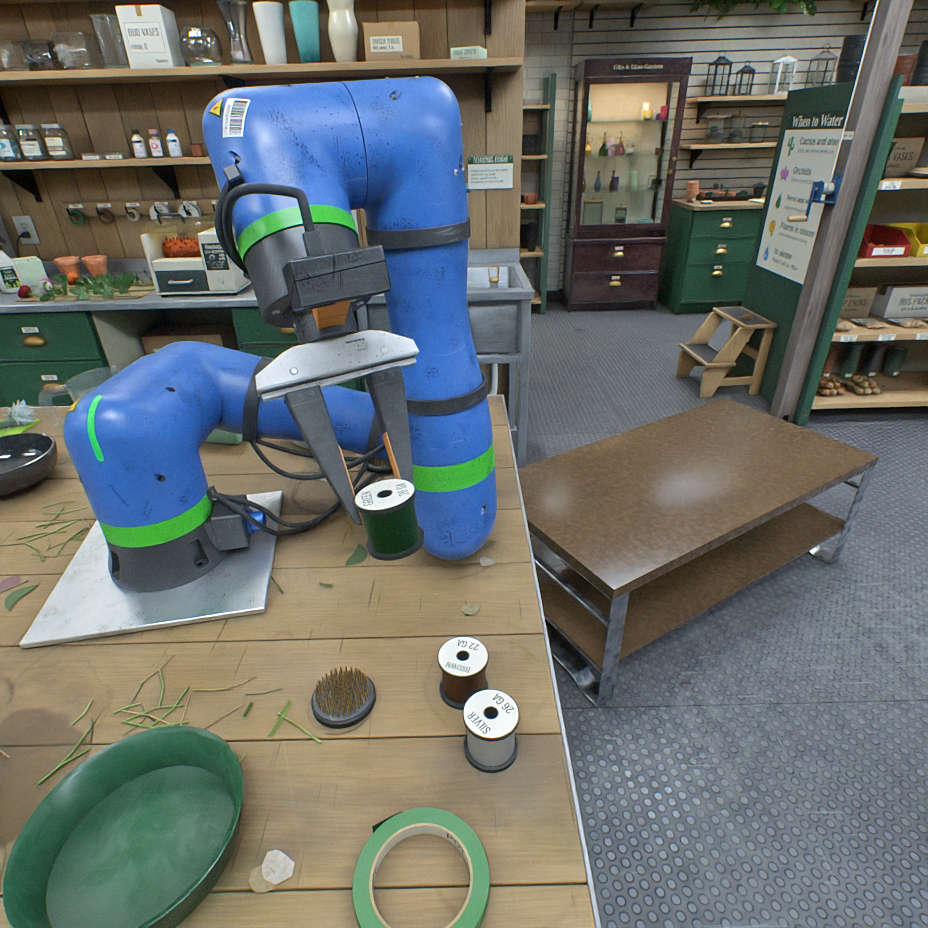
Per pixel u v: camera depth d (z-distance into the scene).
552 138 4.460
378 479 0.984
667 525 1.611
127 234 2.681
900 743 1.498
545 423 3.205
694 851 1.286
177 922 0.425
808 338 2.897
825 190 2.582
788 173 3.102
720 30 4.483
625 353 4.182
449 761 0.537
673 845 1.298
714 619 1.893
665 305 5.268
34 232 2.666
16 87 2.394
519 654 0.645
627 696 1.643
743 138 4.856
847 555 2.158
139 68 2.167
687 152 4.897
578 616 1.699
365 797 0.510
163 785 0.520
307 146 0.471
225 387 0.817
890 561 2.122
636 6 4.291
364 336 0.501
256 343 2.332
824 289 2.777
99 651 0.665
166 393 0.703
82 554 0.807
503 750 0.520
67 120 2.453
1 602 0.740
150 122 2.461
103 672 0.638
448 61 2.145
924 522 2.324
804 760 1.464
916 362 3.383
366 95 0.491
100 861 0.466
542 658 0.640
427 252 0.557
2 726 0.581
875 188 2.525
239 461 1.052
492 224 2.672
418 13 2.284
